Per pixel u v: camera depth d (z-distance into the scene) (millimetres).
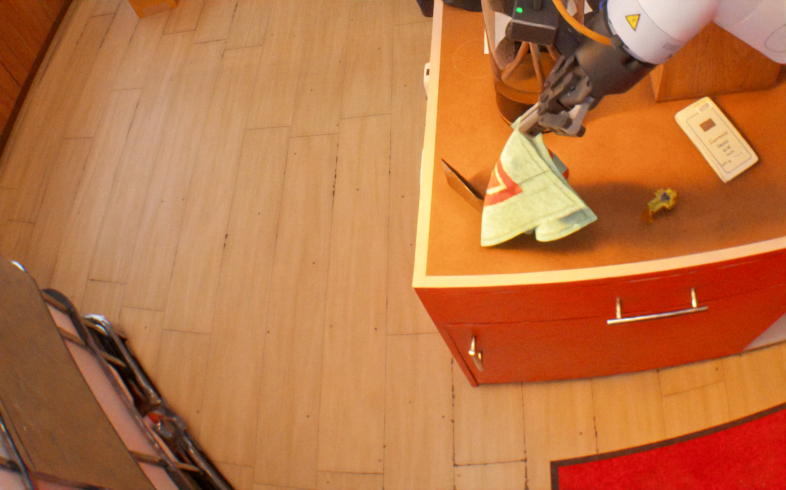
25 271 1310
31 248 1979
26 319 1055
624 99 979
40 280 1861
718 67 884
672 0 461
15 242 2008
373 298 1681
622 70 514
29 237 2022
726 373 1238
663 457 1110
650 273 752
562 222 694
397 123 2159
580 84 555
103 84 2622
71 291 1817
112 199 2118
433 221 893
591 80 533
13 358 846
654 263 756
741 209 774
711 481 1003
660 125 924
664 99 947
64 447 723
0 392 693
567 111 589
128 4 3047
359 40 2505
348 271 1764
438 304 869
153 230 1986
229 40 2667
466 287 804
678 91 931
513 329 958
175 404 1470
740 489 948
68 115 2513
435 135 1012
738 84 909
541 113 602
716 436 1103
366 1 2671
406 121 2157
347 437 1353
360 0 2684
